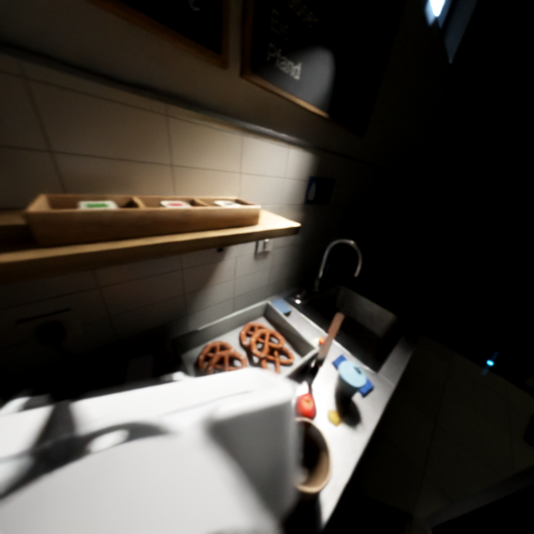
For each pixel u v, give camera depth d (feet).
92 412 0.289
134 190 1.398
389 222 5.981
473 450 4.096
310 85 1.911
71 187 1.185
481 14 3.949
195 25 1.190
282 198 2.423
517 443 4.331
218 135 1.611
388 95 3.025
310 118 2.209
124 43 1.100
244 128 1.729
